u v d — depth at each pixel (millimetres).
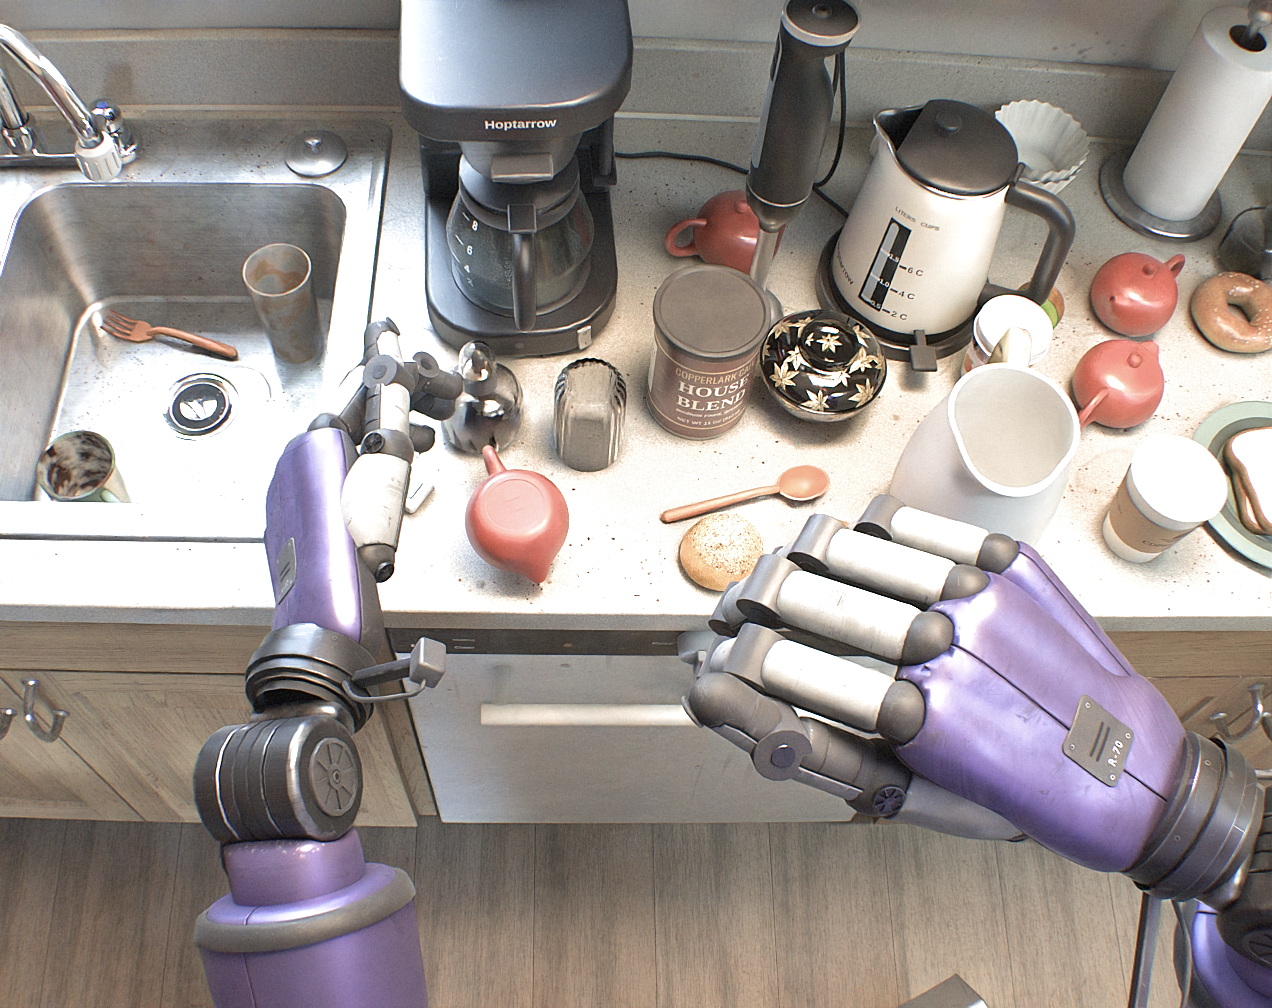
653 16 1331
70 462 1311
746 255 1283
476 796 1718
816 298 1319
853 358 1176
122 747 1516
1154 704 655
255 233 1404
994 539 651
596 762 1596
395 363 948
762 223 1140
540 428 1220
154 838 1901
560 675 1335
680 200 1371
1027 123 1401
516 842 1940
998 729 607
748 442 1229
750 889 1929
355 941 773
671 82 1387
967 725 599
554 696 1389
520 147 1032
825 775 617
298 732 796
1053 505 1061
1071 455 1018
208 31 1315
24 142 1312
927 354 1243
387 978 788
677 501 1192
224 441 1398
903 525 669
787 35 947
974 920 1926
